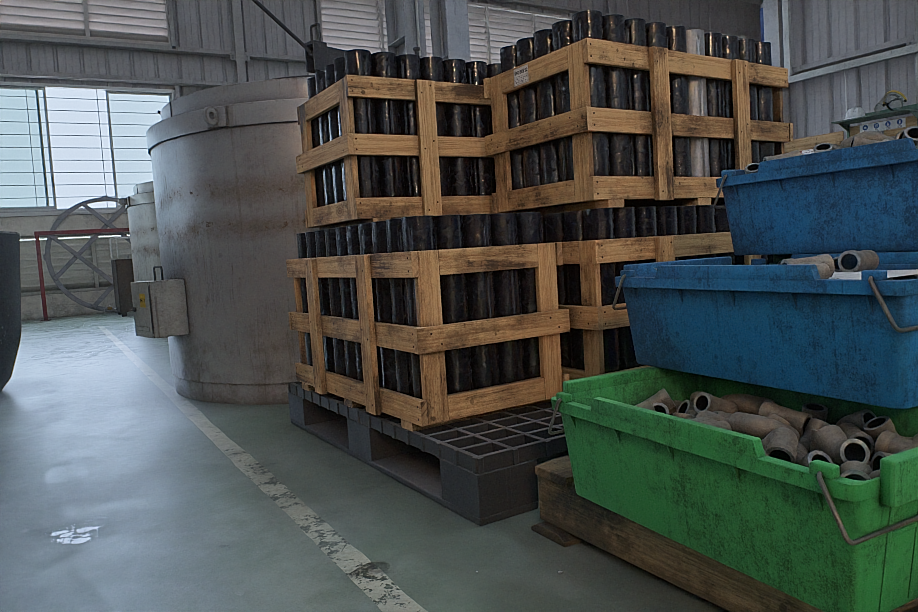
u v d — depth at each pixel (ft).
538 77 6.591
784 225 4.852
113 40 32.685
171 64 34.377
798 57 27.995
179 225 9.895
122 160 33.124
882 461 2.456
